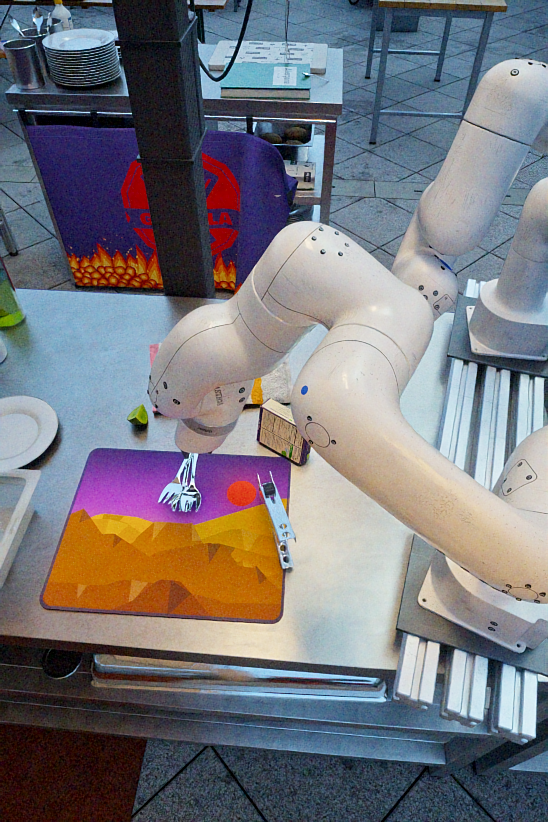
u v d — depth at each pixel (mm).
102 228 2296
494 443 831
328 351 418
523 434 839
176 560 742
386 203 3104
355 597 713
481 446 824
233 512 791
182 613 695
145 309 1092
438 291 657
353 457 402
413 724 937
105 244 2356
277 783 1314
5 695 1253
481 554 405
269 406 828
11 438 871
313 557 750
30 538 765
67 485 822
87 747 1355
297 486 824
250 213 2119
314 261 441
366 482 413
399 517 427
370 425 388
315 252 442
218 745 1209
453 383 909
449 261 718
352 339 421
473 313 964
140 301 1108
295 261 444
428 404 933
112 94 1911
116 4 750
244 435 886
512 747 1110
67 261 2471
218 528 774
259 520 782
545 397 1075
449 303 670
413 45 4981
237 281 2315
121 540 760
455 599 624
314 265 441
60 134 2018
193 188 950
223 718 1227
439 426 901
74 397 938
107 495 808
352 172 3343
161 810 1277
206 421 660
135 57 799
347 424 392
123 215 2243
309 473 839
